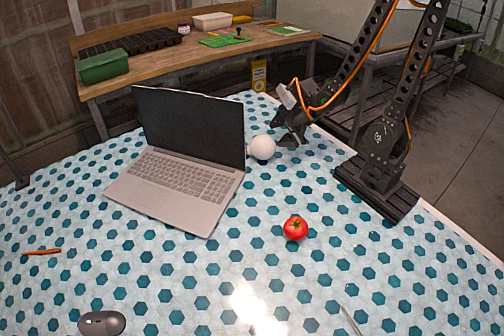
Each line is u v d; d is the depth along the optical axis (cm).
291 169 78.5
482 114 253.1
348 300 48.3
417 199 64.2
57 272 50.2
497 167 181.4
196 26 145.0
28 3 156.8
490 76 299.3
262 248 58.5
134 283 50.6
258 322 45.6
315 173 77.1
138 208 65.0
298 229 57.4
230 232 61.8
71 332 40.3
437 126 227.6
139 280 51.3
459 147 202.5
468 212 147.5
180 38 122.0
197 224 61.8
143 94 70.4
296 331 44.0
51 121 227.4
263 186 73.3
